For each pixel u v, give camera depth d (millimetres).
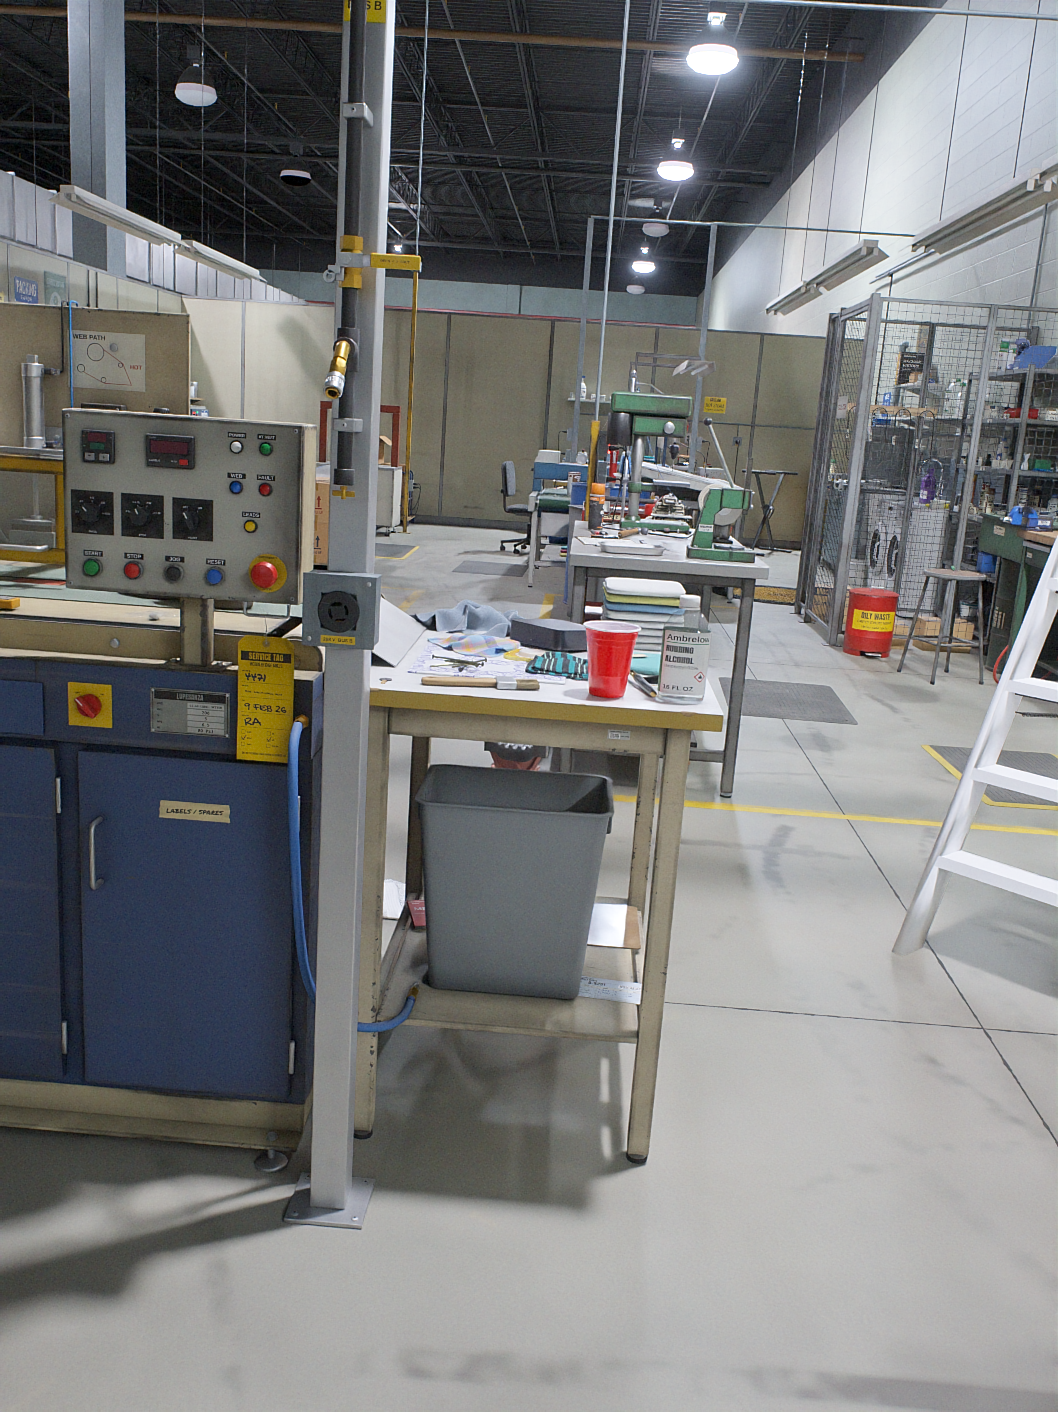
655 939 2151
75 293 11647
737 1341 1829
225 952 2099
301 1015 2141
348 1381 1704
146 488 1882
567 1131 2343
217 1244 1963
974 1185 2257
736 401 14547
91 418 1862
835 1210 2157
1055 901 3019
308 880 2082
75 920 2121
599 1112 2415
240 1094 2161
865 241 9120
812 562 8891
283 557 1896
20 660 2002
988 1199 2218
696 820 4269
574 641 2441
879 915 3521
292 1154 2212
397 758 4782
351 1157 2082
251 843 2051
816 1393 1739
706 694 2152
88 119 12285
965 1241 2096
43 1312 1793
